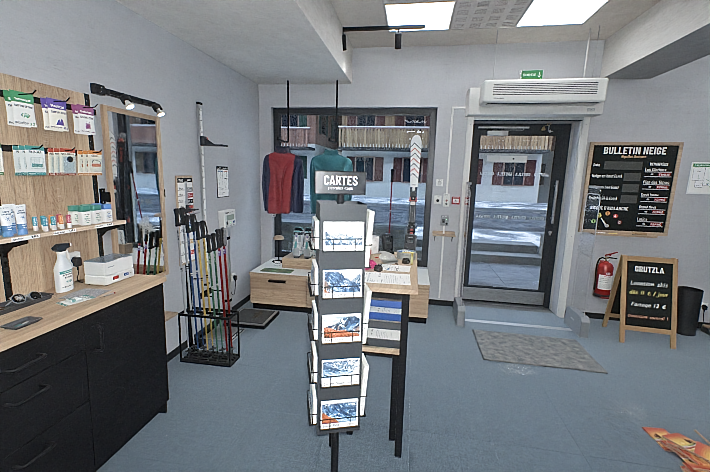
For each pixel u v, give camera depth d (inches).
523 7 121.71
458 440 86.99
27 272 72.24
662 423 96.18
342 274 53.38
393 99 164.74
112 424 76.03
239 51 126.61
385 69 163.30
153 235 104.89
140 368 82.85
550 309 174.74
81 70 83.38
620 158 153.51
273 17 97.78
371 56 163.40
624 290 142.84
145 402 85.15
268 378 110.22
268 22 101.16
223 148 145.00
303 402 99.29
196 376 110.43
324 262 53.21
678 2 108.21
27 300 70.41
